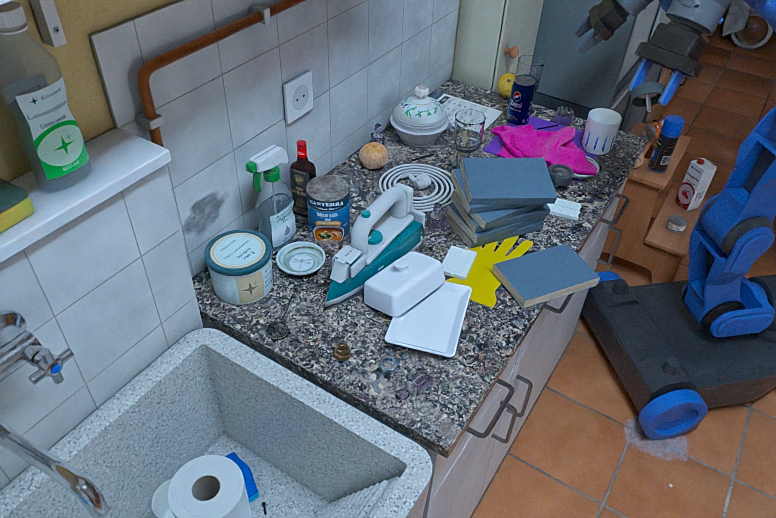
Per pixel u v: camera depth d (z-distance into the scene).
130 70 0.922
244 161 1.224
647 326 2.111
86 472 0.978
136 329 1.012
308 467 1.147
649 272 2.598
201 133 1.095
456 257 1.282
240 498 0.941
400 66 1.604
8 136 0.815
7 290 0.785
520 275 1.227
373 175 1.506
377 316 1.168
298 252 1.278
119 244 0.912
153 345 1.063
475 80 1.883
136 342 1.024
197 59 1.023
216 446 1.261
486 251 1.311
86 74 0.876
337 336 1.129
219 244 1.171
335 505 1.105
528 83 1.624
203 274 1.236
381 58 1.510
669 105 3.678
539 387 1.938
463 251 1.300
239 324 1.143
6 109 0.800
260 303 1.183
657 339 2.069
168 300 1.051
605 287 2.214
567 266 1.256
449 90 1.840
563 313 1.723
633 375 2.020
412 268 1.182
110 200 0.867
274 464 1.225
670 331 2.127
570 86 2.097
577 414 2.072
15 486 0.902
